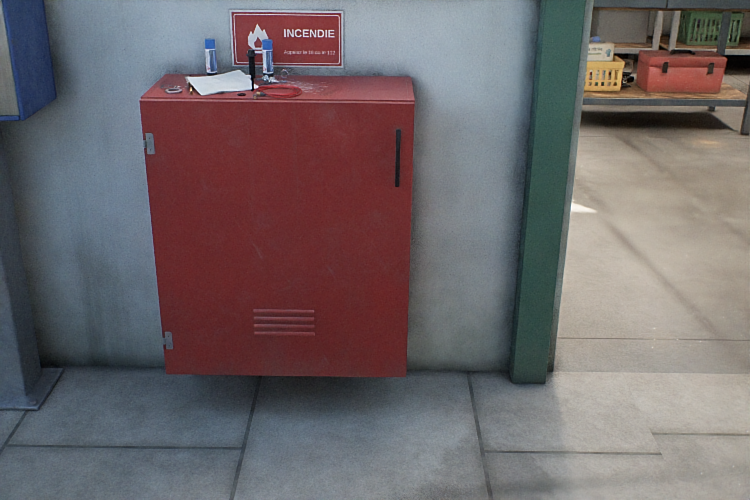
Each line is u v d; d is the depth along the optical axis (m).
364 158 1.970
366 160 1.972
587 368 2.524
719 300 2.943
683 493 2.014
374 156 1.968
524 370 2.427
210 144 1.959
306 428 2.235
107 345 2.481
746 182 4.098
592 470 2.089
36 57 2.024
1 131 2.161
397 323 2.140
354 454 2.137
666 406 2.346
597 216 3.664
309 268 2.081
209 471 2.070
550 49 2.071
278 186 1.998
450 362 2.496
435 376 2.475
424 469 2.085
